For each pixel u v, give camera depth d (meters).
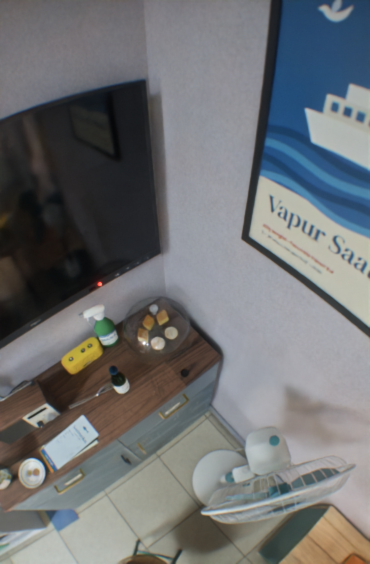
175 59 0.505
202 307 1.111
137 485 1.527
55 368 1.078
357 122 0.318
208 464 1.580
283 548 1.031
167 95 0.599
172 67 0.527
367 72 0.258
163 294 1.331
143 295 1.234
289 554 0.943
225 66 0.433
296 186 0.476
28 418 0.840
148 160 0.713
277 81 0.371
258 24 0.327
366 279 0.457
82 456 0.877
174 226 0.945
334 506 1.076
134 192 0.757
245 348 1.006
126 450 1.130
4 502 0.755
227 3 0.331
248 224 0.630
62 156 0.553
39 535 1.300
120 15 0.440
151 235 0.917
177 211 0.878
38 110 0.449
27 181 0.537
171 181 0.809
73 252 0.754
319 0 0.229
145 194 0.787
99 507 1.437
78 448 0.890
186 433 1.724
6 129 0.432
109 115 0.555
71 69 0.479
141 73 0.585
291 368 0.832
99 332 1.043
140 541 1.324
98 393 1.009
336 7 0.222
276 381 0.947
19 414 0.817
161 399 1.007
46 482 0.814
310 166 0.428
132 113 0.586
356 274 0.471
